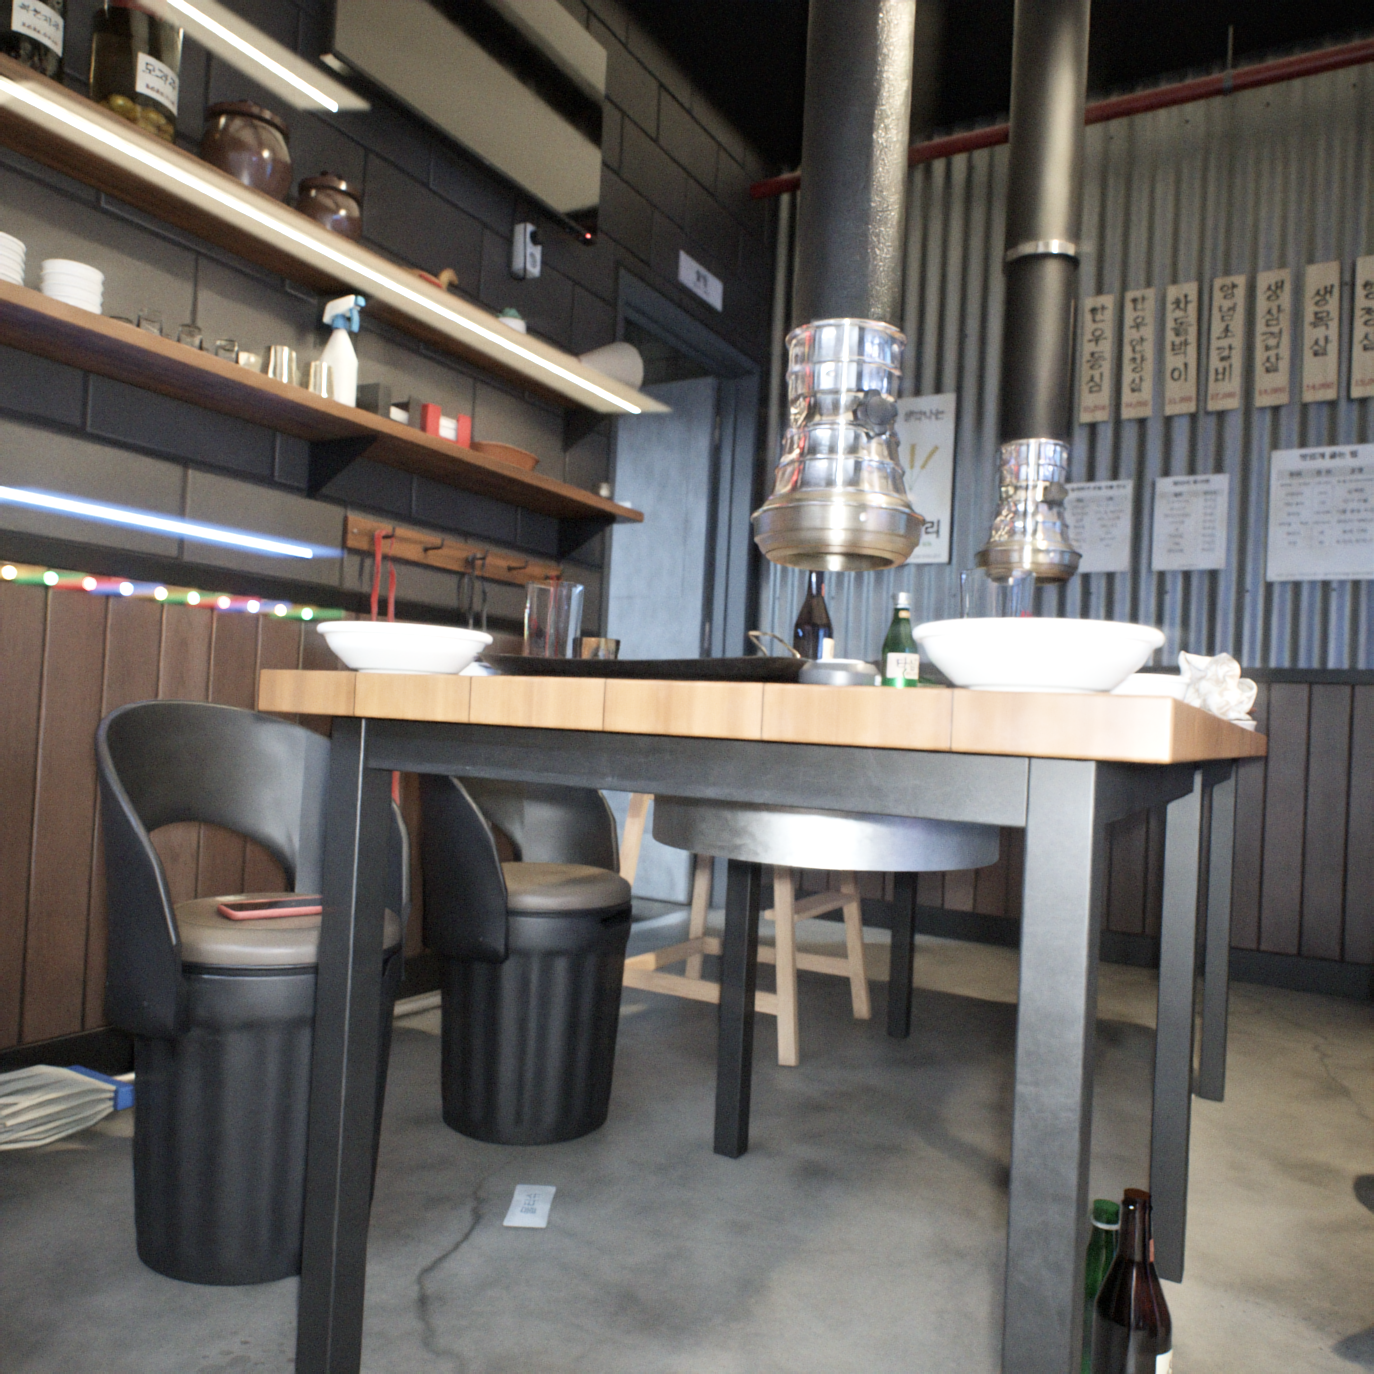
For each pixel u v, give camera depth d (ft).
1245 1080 7.572
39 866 6.049
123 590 6.372
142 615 6.530
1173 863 4.730
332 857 3.402
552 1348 3.952
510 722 2.862
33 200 5.898
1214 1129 6.567
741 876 5.792
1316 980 10.448
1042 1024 2.300
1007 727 2.207
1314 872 10.492
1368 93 10.568
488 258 9.130
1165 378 11.319
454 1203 5.073
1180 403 11.236
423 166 8.431
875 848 3.356
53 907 6.125
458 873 5.711
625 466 14.326
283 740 5.400
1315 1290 4.661
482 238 9.072
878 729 2.346
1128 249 11.591
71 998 6.234
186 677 6.802
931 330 12.686
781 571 13.520
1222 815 7.139
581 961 5.840
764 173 13.555
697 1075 7.087
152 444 6.550
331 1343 3.333
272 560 7.335
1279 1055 8.237
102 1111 5.812
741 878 5.792
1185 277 11.303
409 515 8.453
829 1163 5.761
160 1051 4.289
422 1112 6.195
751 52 11.482
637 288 11.118
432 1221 4.884
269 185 6.512
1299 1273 4.806
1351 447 10.462
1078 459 11.777
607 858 6.768
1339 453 10.510
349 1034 3.352
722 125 12.571
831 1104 6.667
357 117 7.841
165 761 4.996
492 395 9.230
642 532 14.139
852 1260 4.720
